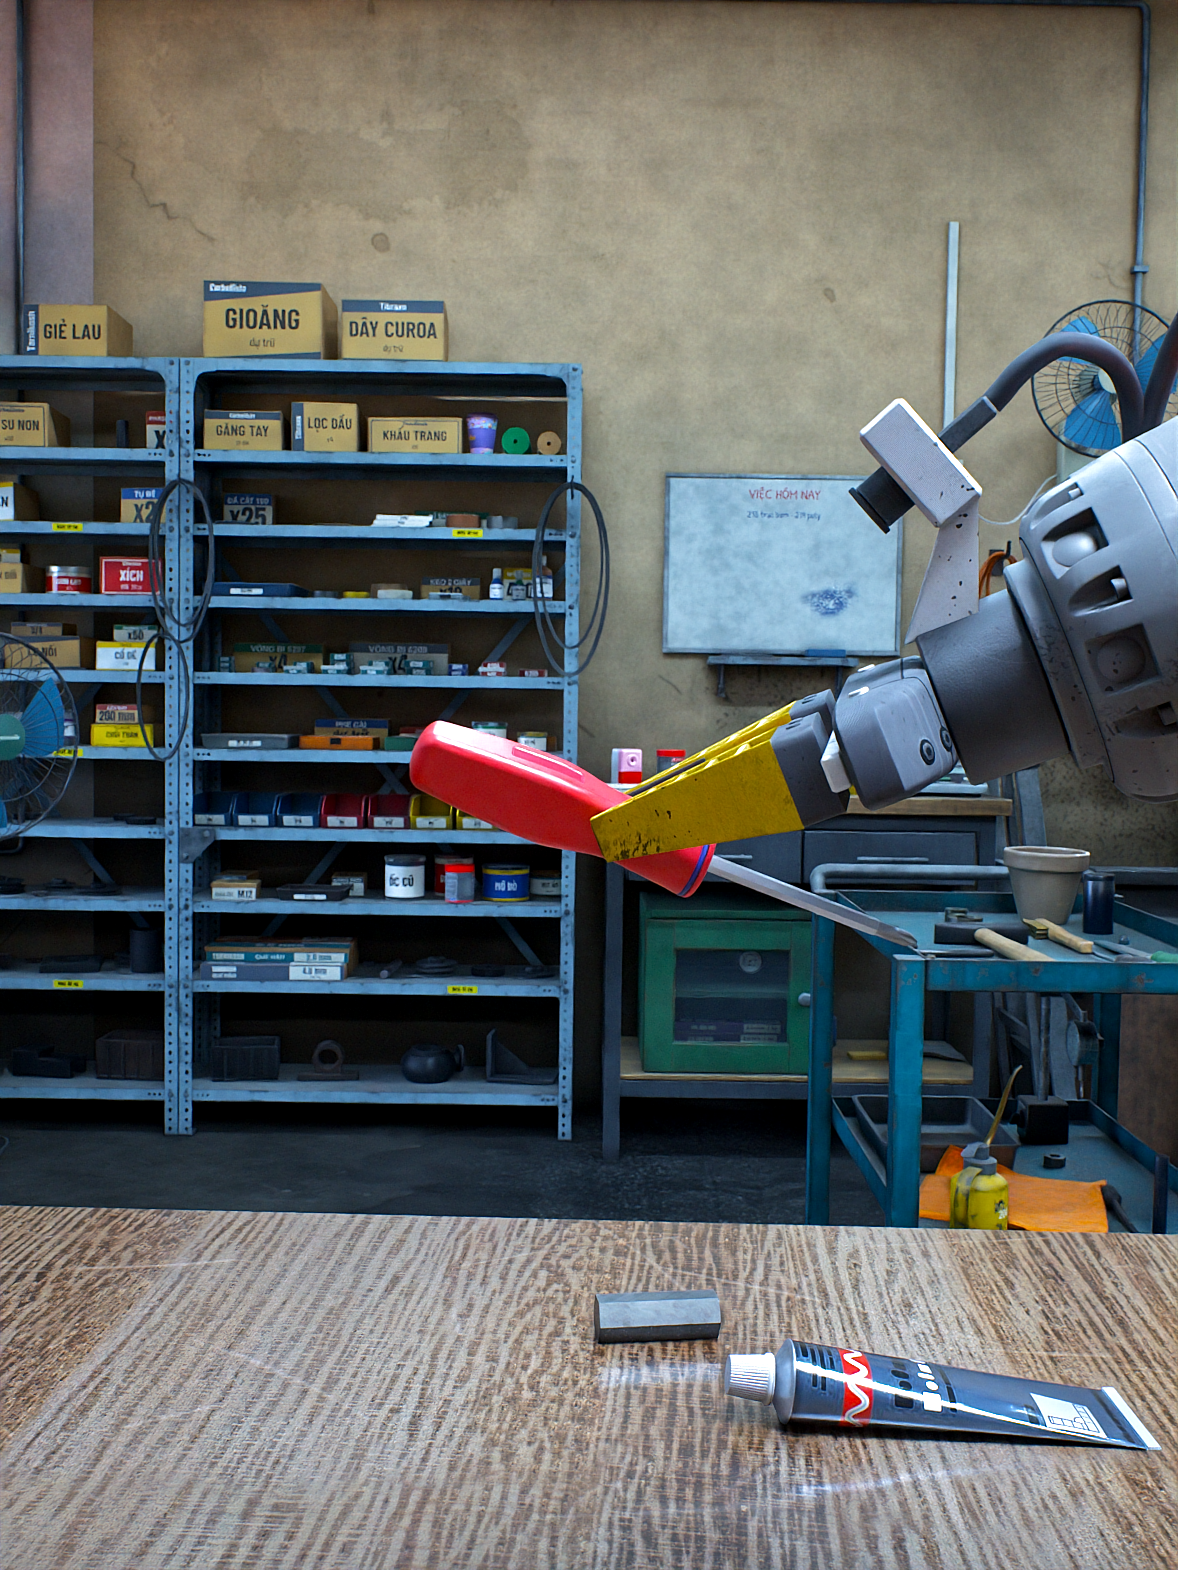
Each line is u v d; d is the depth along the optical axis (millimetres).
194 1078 4038
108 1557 558
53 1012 4243
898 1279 843
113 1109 4172
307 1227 912
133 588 3920
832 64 4122
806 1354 666
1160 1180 1739
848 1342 758
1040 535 420
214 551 3810
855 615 4182
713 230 4143
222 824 3928
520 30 4117
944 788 3751
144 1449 639
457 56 4120
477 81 4123
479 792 464
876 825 3730
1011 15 4117
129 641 3935
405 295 4150
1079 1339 766
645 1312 752
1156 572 394
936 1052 4054
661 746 4210
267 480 4174
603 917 4233
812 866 3717
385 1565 556
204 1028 4167
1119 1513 600
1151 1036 3762
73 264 4145
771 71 4123
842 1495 610
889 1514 596
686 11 4115
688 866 470
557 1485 615
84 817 4174
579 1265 857
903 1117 1619
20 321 4131
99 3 4111
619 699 4204
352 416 3886
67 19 4113
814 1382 657
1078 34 4119
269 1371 715
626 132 4130
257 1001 4243
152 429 3977
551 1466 630
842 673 4197
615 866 3734
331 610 4156
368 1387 700
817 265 4148
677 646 4185
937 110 4128
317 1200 3436
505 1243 890
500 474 4139
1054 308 4154
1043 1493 614
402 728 4106
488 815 466
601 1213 3376
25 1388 694
